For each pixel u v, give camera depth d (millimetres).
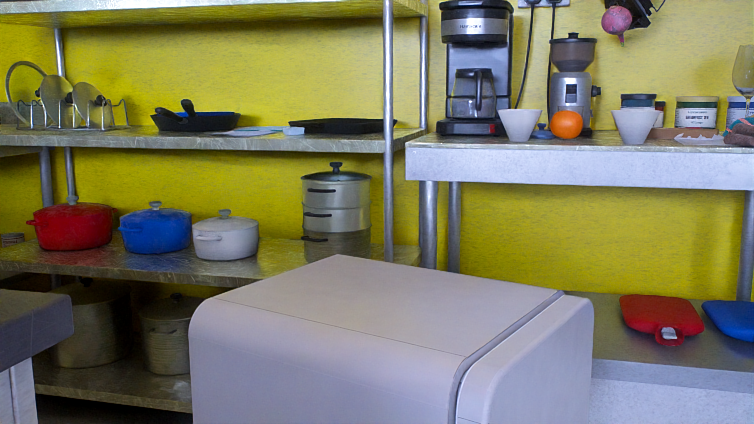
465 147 1613
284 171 2335
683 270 2058
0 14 1959
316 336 1053
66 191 2576
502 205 2164
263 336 1096
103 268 2003
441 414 917
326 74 2238
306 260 2048
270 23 2257
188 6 1794
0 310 434
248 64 2302
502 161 1597
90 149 2517
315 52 2235
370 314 1124
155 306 2234
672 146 1505
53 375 2204
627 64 2000
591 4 1997
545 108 2080
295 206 2347
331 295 1226
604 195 2080
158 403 2035
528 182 1590
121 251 2193
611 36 1998
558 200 2117
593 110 2046
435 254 1731
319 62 2237
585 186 2089
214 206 2427
